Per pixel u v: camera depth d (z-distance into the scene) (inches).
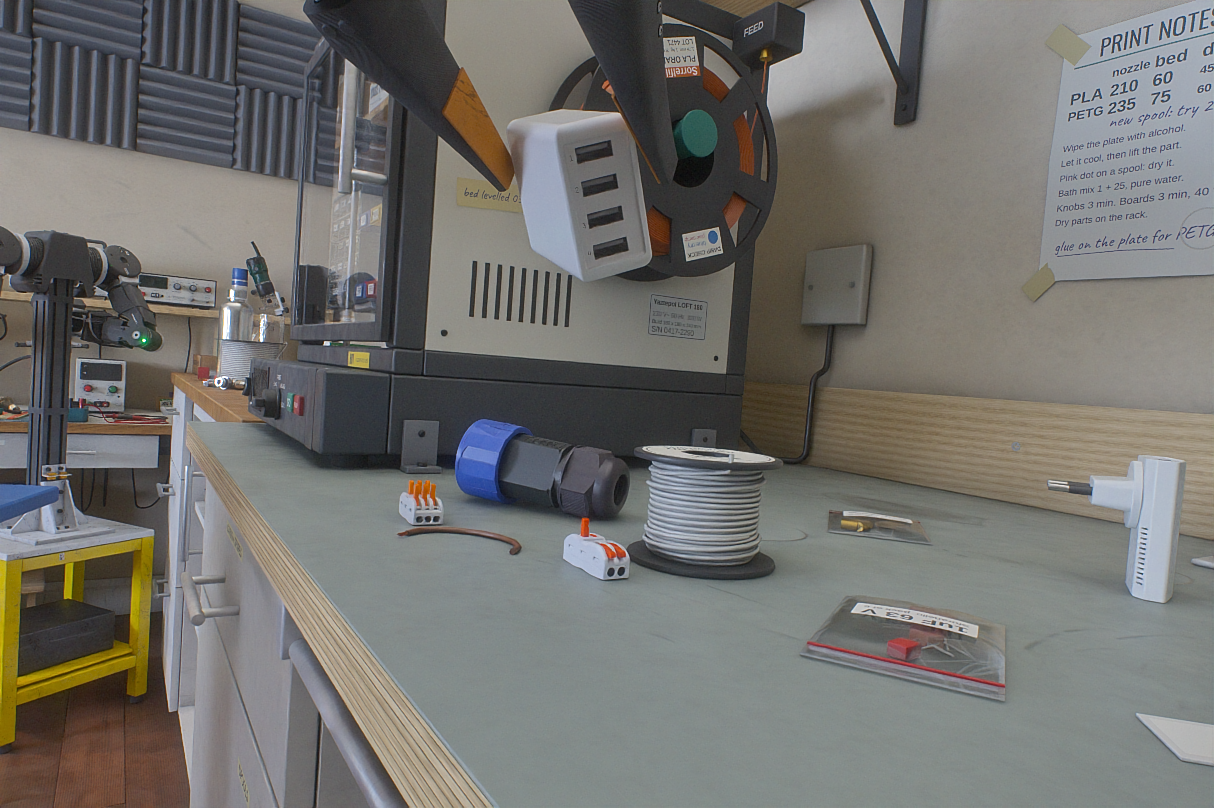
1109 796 6.99
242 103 111.66
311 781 17.79
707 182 25.52
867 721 8.20
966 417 28.39
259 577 21.32
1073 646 11.29
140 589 82.45
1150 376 24.12
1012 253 28.01
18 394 101.96
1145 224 24.30
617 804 6.27
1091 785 7.17
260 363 32.60
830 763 7.22
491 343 25.19
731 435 30.85
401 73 9.35
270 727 19.06
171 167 109.11
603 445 27.71
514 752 6.99
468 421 24.94
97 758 71.82
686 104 24.84
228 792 24.79
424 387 24.08
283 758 17.56
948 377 29.98
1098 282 25.51
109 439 87.43
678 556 14.00
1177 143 23.57
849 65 34.72
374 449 23.41
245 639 23.03
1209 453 22.04
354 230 35.51
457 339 24.57
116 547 79.69
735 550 14.03
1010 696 9.19
